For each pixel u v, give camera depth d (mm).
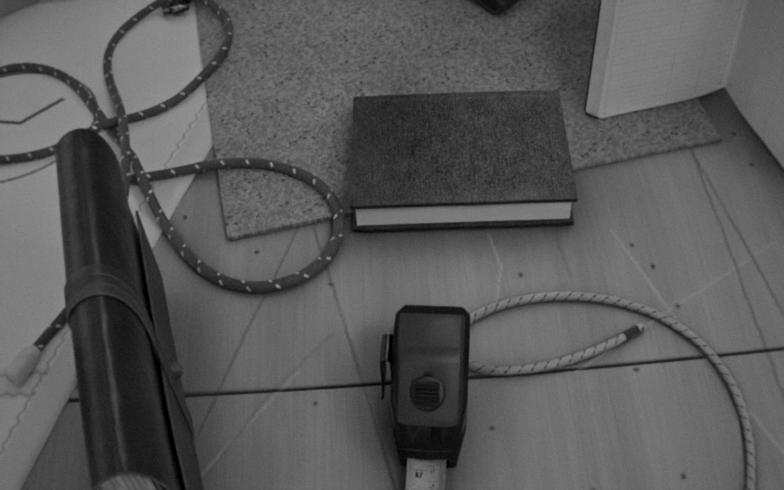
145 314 496
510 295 652
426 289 658
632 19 670
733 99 752
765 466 563
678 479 562
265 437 594
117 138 751
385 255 678
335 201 695
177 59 820
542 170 678
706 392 598
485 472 573
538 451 580
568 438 584
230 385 618
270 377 620
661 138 732
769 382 599
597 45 690
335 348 632
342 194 710
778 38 664
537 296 644
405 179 678
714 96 765
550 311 643
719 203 694
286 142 745
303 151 738
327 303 655
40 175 742
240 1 861
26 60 834
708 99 763
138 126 770
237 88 787
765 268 656
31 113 789
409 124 711
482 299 651
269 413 604
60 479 578
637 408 594
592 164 720
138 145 757
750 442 567
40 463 586
